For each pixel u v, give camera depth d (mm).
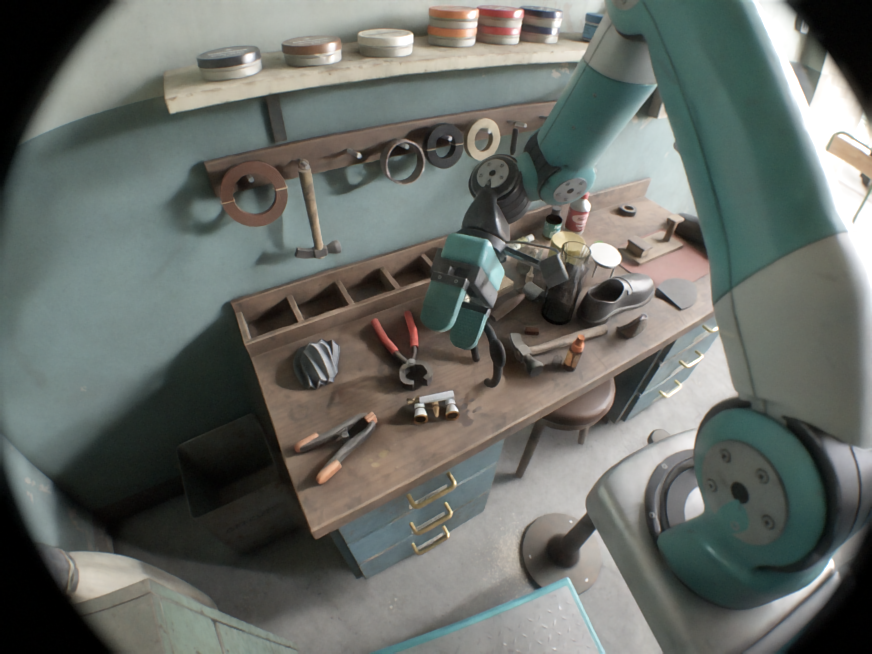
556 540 1172
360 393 853
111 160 628
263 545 1182
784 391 200
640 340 995
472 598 1112
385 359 921
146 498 1191
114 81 557
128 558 724
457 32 675
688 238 1331
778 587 219
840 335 181
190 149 691
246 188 771
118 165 639
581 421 1094
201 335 949
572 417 1089
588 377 907
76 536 951
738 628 248
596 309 969
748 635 244
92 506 1084
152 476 1147
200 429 1136
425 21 759
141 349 882
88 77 528
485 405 845
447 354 938
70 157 585
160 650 377
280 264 945
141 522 1191
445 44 691
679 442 357
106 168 631
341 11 674
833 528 174
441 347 953
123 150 630
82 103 547
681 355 1295
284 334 915
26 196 571
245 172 715
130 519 1193
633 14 257
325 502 691
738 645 240
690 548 254
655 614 277
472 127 904
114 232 703
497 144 959
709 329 1192
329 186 886
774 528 198
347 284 1065
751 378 215
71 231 656
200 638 483
